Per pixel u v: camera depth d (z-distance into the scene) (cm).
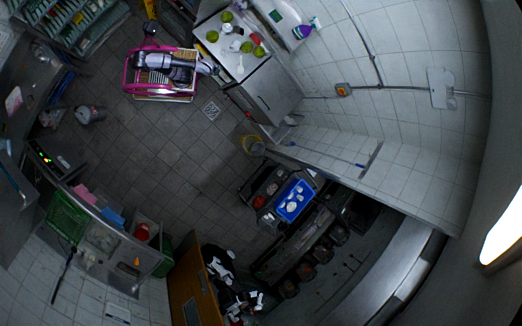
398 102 105.3
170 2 119.5
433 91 68.5
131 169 225.4
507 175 11.8
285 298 298.3
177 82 120.0
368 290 167.8
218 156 274.6
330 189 377.1
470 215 49.0
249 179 285.9
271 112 193.0
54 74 91.2
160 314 159.5
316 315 250.8
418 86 80.6
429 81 66.9
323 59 134.4
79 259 126.5
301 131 258.9
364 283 178.7
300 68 167.2
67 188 124.8
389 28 68.4
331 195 384.1
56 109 137.9
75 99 166.7
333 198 344.9
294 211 235.9
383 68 95.3
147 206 246.1
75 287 94.9
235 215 312.2
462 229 54.9
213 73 110.9
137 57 76.5
